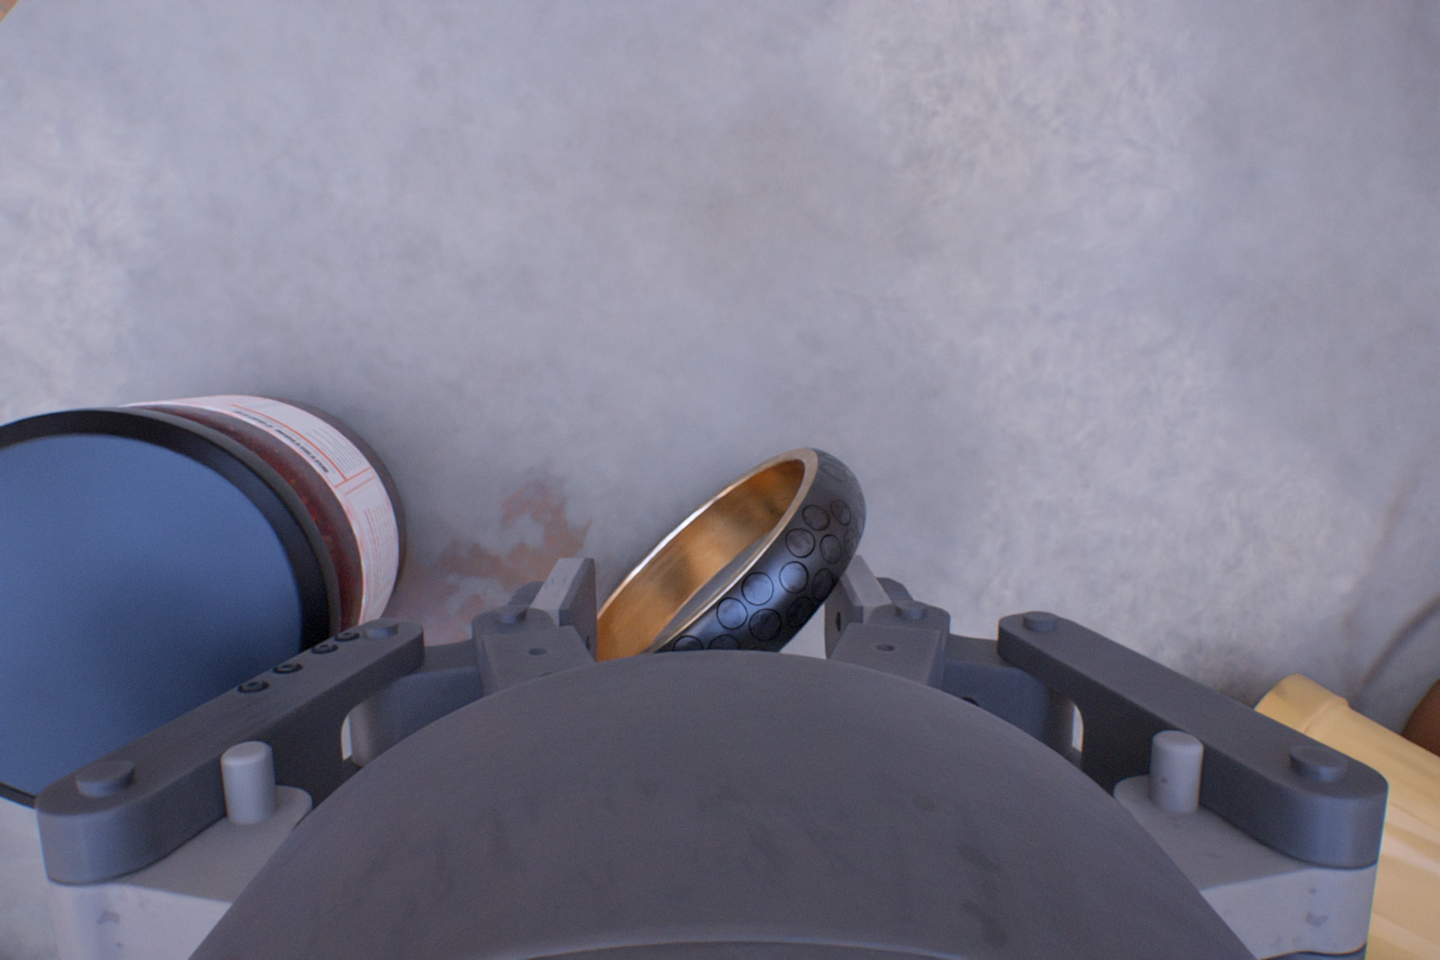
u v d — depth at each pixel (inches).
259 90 8.15
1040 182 9.31
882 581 7.17
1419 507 10.48
